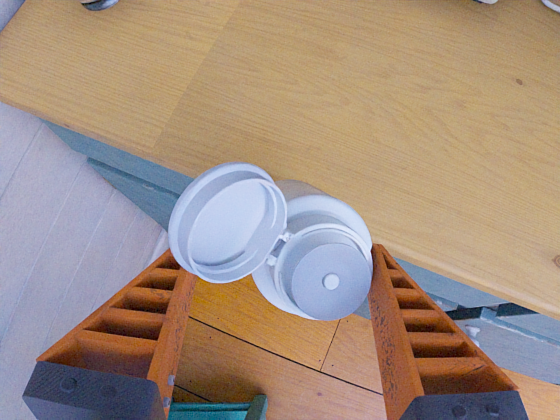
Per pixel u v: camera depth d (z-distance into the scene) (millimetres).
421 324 136
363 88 328
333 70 333
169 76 332
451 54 341
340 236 162
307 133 316
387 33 346
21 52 344
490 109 325
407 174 306
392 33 346
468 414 100
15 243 528
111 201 773
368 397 1046
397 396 118
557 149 315
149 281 138
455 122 320
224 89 327
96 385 96
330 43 342
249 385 1056
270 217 151
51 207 590
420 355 129
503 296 291
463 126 319
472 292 372
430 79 332
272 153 311
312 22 349
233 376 1062
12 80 334
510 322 431
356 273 150
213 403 929
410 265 368
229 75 331
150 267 138
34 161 514
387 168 308
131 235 916
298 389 1053
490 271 284
